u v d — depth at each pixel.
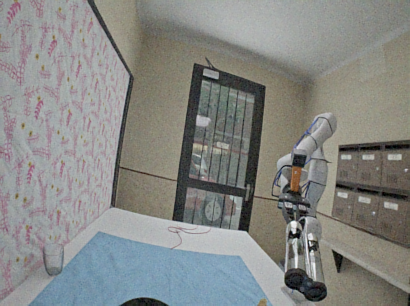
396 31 0.790
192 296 0.599
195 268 0.789
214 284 0.695
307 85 2.144
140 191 1.894
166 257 0.825
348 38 1.182
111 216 1.098
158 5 1.539
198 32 1.845
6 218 0.306
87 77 0.687
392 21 0.760
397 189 0.742
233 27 1.641
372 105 1.104
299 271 0.236
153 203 1.907
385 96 0.963
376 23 0.877
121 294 0.513
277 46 1.710
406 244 0.640
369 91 1.139
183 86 1.990
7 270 0.291
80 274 0.520
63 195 0.609
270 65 2.091
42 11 0.341
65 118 0.572
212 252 0.980
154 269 0.707
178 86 1.983
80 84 0.640
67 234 0.650
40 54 0.379
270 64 2.071
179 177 1.942
